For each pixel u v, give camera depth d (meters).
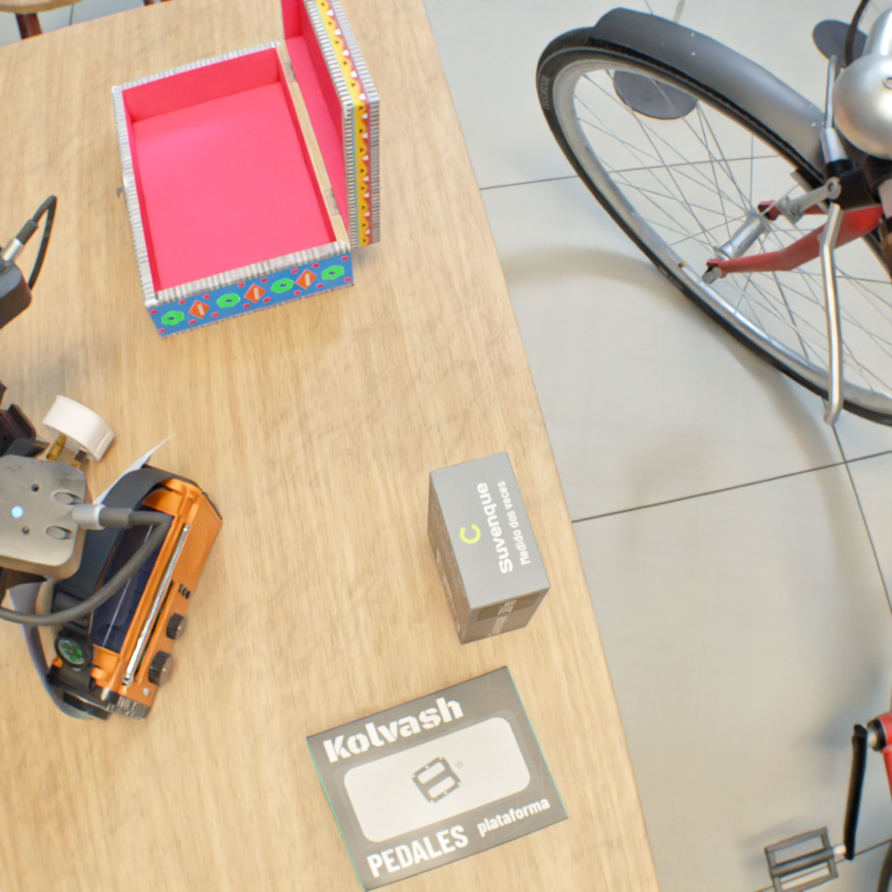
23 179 0.816
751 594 1.314
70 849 0.599
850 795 0.993
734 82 0.801
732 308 1.425
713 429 1.410
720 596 1.313
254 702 0.648
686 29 0.843
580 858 0.611
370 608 0.676
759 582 1.321
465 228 0.798
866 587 1.319
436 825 0.563
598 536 1.344
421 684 0.656
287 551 0.690
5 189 0.812
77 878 0.591
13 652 0.653
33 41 0.891
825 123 0.424
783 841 1.032
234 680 0.653
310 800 0.623
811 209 1.001
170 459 0.714
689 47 0.826
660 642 1.287
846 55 0.588
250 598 0.676
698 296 1.456
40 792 0.614
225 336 0.755
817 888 1.150
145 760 0.629
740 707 1.253
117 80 0.863
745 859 1.170
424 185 0.814
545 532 0.700
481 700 0.594
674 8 1.762
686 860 1.171
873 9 1.813
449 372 0.747
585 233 1.535
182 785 0.623
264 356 0.749
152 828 0.610
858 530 1.353
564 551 0.695
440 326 0.762
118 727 0.637
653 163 1.597
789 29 1.759
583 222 1.544
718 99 0.839
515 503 0.571
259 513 0.700
